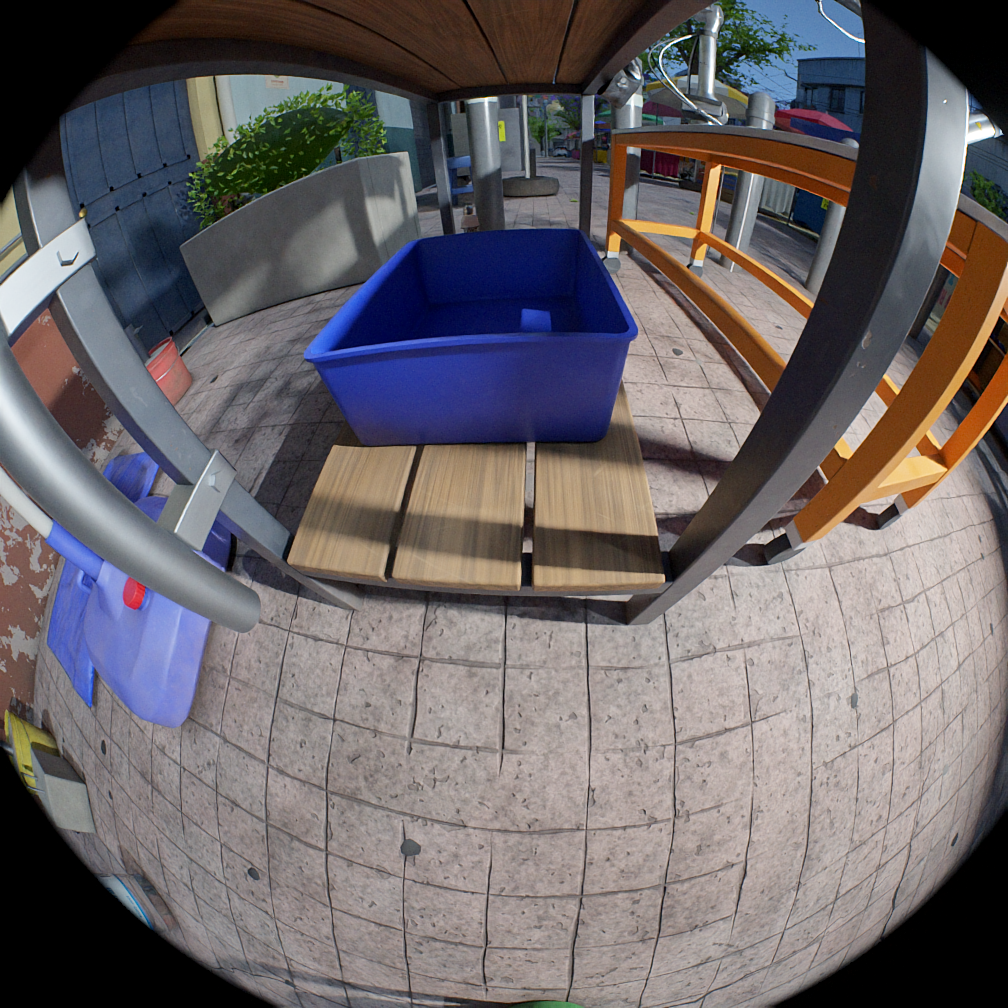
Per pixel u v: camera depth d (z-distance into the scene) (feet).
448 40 0.580
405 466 1.017
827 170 0.521
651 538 0.841
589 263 1.182
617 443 1.041
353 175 2.547
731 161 1.927
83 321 0.184
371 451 1.063
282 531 0.872
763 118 1.896
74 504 0.209
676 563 0.819
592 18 0.406
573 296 1.651
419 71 0.914
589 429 0.985
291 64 0.321
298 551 0.843
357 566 0.819
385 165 2.963
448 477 0.985
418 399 0.893
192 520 0.522
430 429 0.994
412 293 1.472
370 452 1.060
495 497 0.938
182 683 0.856
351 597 1.262
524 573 0.863
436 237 1.408
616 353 0.760
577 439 1.023
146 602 0.872
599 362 0.785
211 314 3.697
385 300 1.196
